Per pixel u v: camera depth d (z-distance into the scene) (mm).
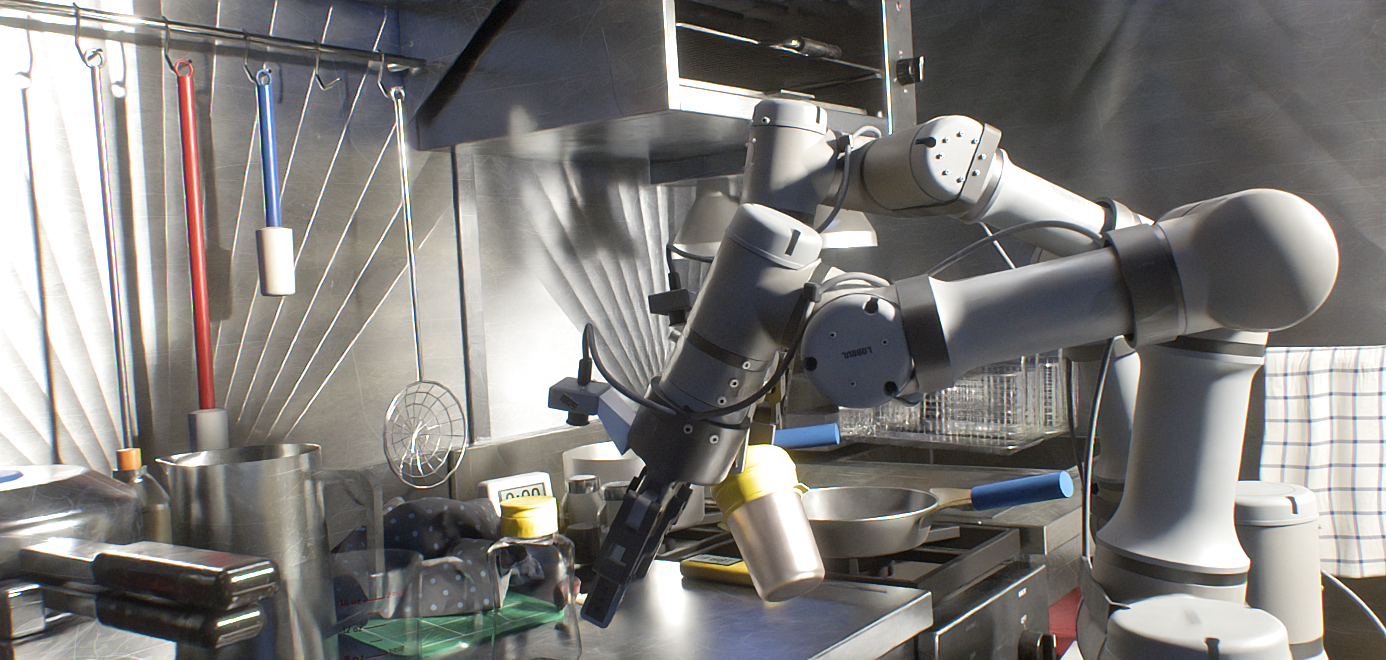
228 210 1310
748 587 1187
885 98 1720
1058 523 1420
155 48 1248
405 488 1465
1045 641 1303
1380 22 1822
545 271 1712
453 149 1532
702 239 1770
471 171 1594
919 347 639
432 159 1548
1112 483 1060
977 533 1404
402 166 1400
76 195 1177
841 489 1457
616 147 1616
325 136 1416
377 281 1470
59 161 1165
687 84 1366
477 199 1610
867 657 1032
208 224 1290
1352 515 1804
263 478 932
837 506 1450
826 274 785
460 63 1478
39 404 1142
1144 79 2027
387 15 1497
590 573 1285
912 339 639
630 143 1580
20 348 1129
